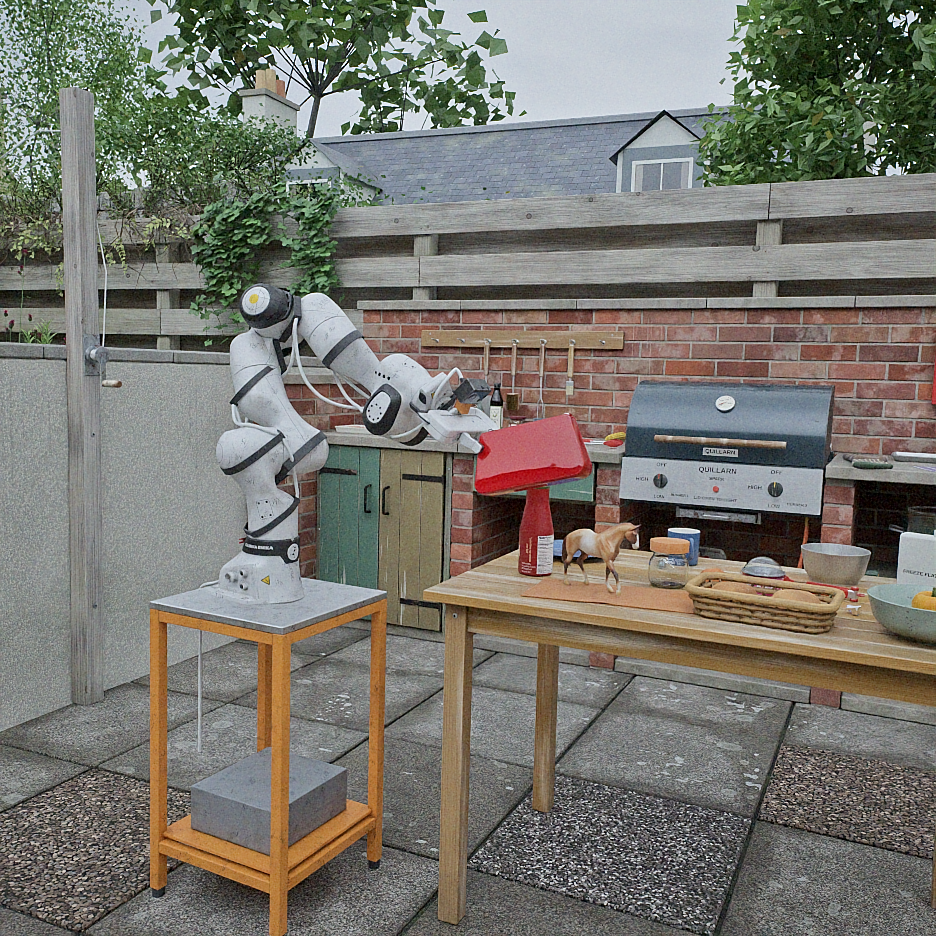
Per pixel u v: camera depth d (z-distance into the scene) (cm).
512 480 185.0
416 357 467.8
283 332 215.2
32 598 312.4
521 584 204.3
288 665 190.4
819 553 211.5
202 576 387.9
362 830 219.4
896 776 288.5
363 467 418.6
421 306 461.7
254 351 212.9
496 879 223.2
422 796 264.9
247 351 212.8
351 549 425.0
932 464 351.0
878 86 886.7
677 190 418.7
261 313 208.3
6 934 198.5
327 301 212.6
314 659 385.2
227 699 337.2
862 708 341.2
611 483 372.6
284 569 207.9
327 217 477.1
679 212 419.2
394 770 281.4
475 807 259.2
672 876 226.7
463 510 401.9
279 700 189.7
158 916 205.4
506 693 350.8
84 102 308.6
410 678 364.5
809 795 273.1
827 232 405.2
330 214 478.1
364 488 413.9
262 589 206.0
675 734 315.6
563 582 206.5
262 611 199.7
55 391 314.8
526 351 442.7
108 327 568.0
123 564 347.8
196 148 1082.0
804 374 391.4
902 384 376.4
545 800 256.4
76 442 318.8
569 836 244.3
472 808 258.6
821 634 171.4
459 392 190.9
